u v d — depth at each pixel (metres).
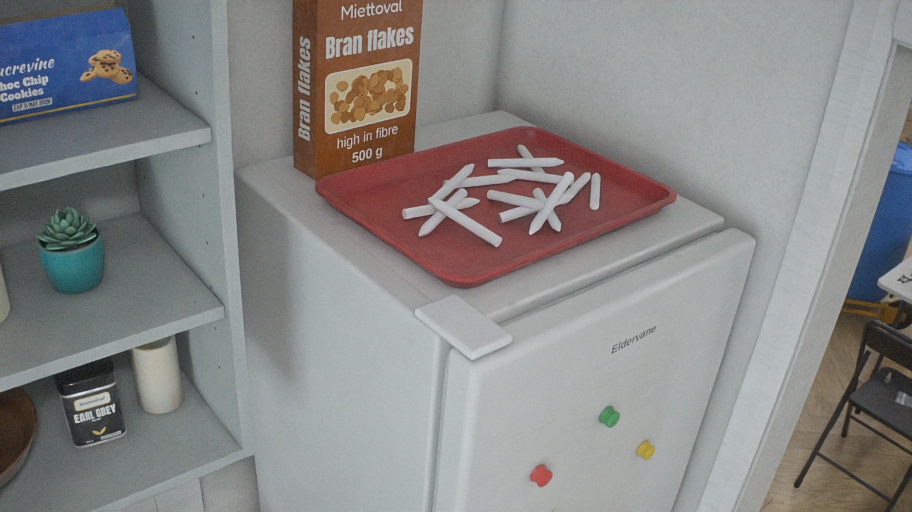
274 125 1.284
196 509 1.536
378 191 1.166
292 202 1.126
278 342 1.244
